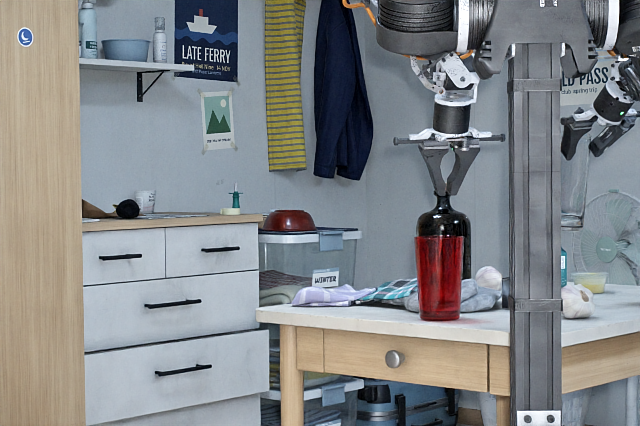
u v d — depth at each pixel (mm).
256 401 4232
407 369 2200
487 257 4934
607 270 4206
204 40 4642
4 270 3342
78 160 3507
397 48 1749
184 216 4029
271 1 4871
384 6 1745
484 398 4400
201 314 4049
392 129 5208
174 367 3918
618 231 4185
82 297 3524
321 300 2395
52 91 3442
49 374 3449
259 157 4856
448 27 1753
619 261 4188
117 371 3759
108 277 3780
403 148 5175
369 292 2411
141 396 3826
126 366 3783
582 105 4647
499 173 4886
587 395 4504
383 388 4578
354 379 4498
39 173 3416
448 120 2059
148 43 4262
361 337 2263
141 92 4431
